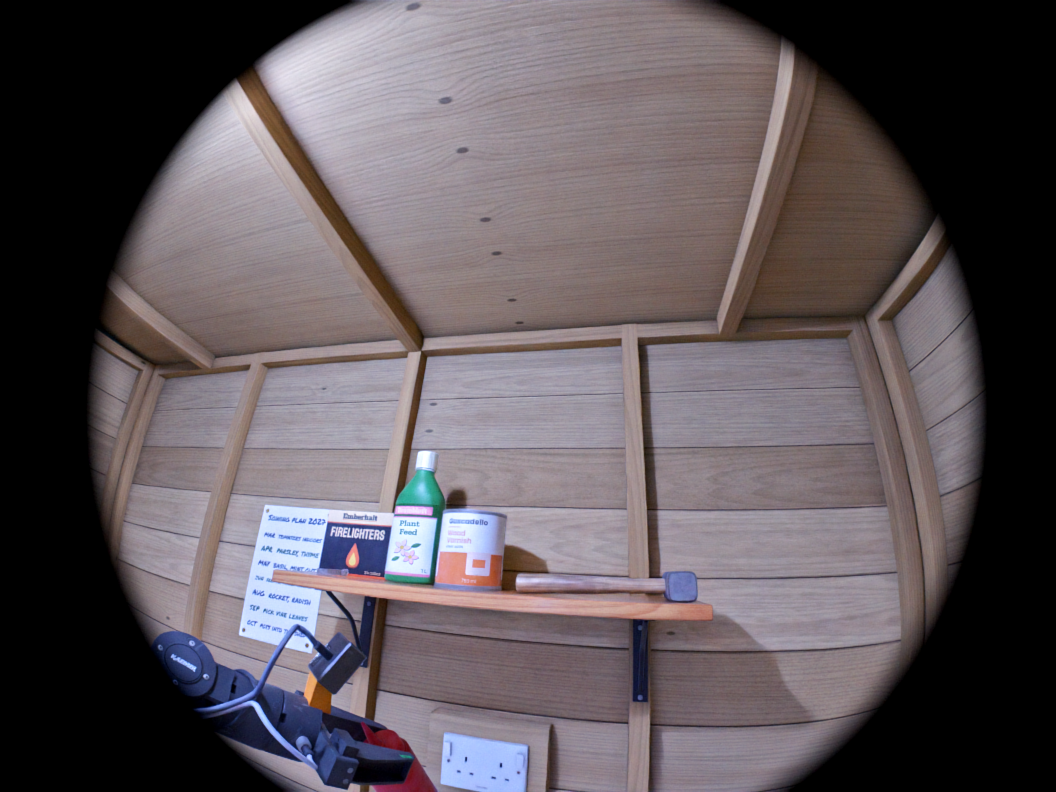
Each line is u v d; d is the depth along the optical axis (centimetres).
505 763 57.0
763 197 51.4
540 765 56.8
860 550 62.3
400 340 88.4
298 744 26.8
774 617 61.6
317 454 90.7
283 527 84.9
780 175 48.1
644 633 52.8
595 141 51.2
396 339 95.6
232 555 85.0
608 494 74.8
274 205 62.0
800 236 61.0
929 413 59.9
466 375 91.0
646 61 41.5
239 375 106.2
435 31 39.5
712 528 69.0
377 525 69.5
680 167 53.3
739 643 61.2
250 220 64.6
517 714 63.4
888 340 68.2
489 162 55.0
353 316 88.5
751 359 79.4
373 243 69.4
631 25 37.9
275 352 101.7
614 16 37.2
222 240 68.6
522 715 63.2
